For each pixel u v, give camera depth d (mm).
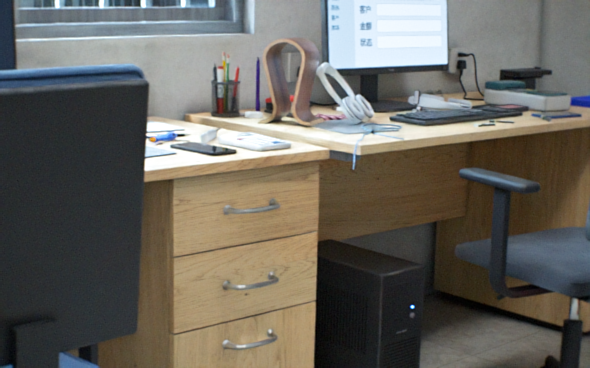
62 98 1434
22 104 1390
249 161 2259
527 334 3401
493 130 2807
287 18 3192
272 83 2788
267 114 3012
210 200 2230
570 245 2653
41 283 1480
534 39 4040
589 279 2388
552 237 2760
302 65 2739
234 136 2434
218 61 3044
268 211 2344
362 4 3085
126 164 1541
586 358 3176
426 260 3804
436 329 3442
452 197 3590
